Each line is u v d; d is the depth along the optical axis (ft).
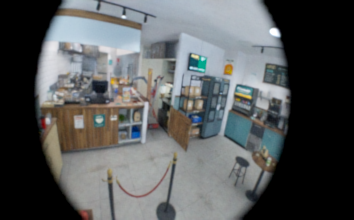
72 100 7.927
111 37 8.229
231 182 7.349
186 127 9.415
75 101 7.630
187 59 10.822
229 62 12.717
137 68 25.754
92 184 5.949
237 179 7.017
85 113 7.669
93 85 8.578
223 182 7.343
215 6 5.003
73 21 6.788
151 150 9.689
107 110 8.385
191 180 7.360
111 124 8.750
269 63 10.605
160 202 5.773
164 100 12.751
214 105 12.348
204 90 12.138
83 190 5.455
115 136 9.094
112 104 8.797
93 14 7.261
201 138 12.494
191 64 10.683
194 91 10.944
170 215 5.091
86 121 7.801
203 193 6.509
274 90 10.279
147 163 8.289
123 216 4.808
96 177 6.435
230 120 12.803
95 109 7.955
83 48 13.056
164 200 5.906
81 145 7.921
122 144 9.698
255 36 7.051
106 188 5.951
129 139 9.953
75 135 7.588
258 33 6.439
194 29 8.614
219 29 7.602
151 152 9.459
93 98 8.228
